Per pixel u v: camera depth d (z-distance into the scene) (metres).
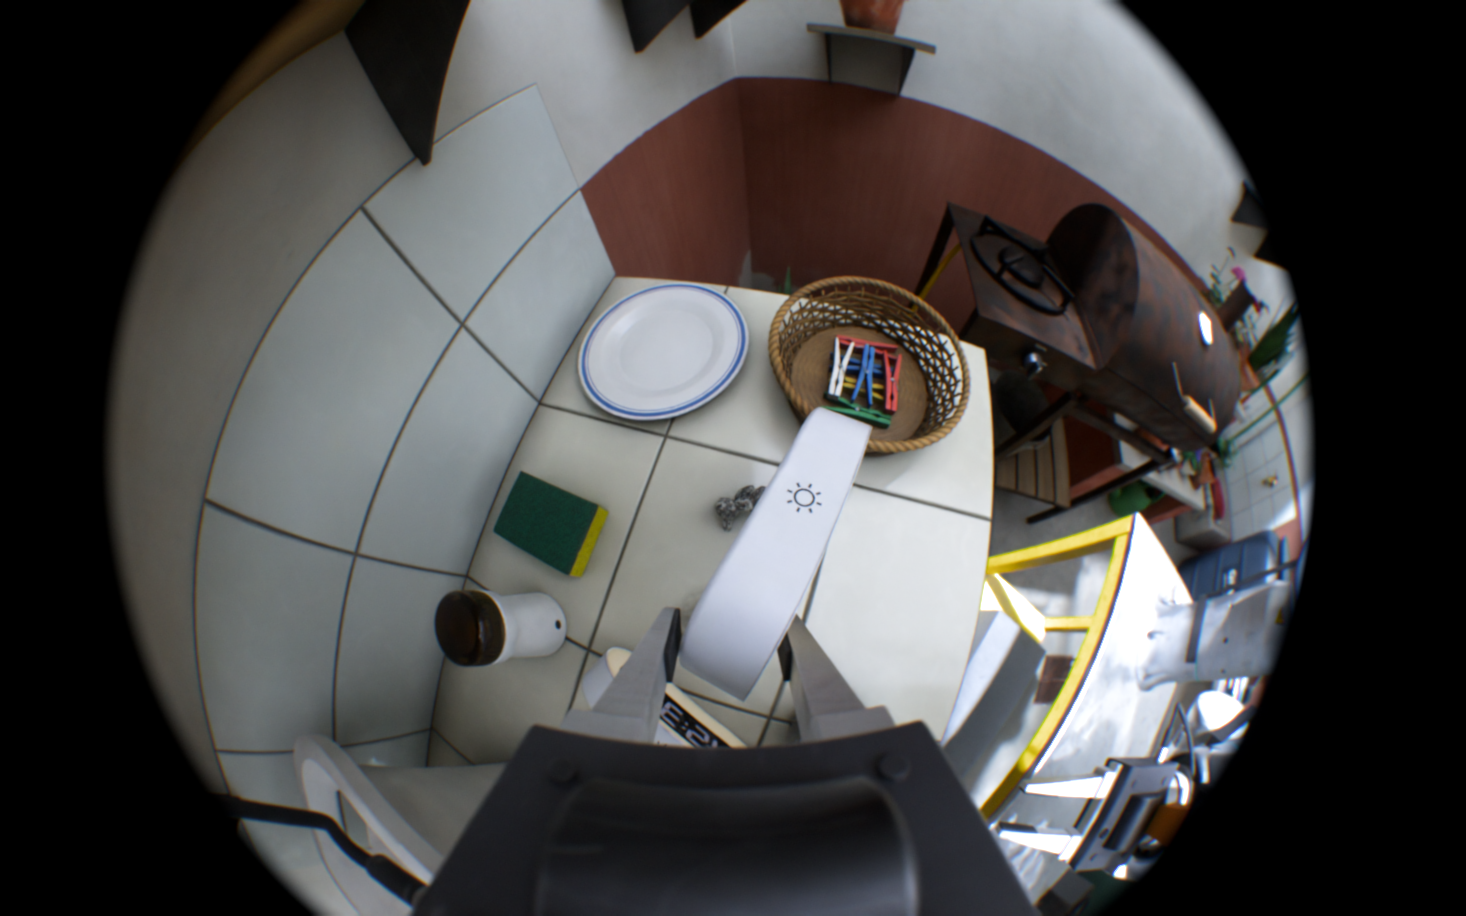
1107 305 0.279
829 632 0.262
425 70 0.072
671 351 0.386
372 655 0.187
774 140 0.742
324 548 0.151
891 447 0.251
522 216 0.270
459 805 0.113
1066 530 0.877
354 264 0.135
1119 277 0.236
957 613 0.246
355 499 0.180
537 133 0.232
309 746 0.058
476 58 0.122
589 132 0.299
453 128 0.154
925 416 0.317
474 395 0.292
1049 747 0.180
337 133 0.067
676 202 0.565
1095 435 0.723
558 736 0.051
